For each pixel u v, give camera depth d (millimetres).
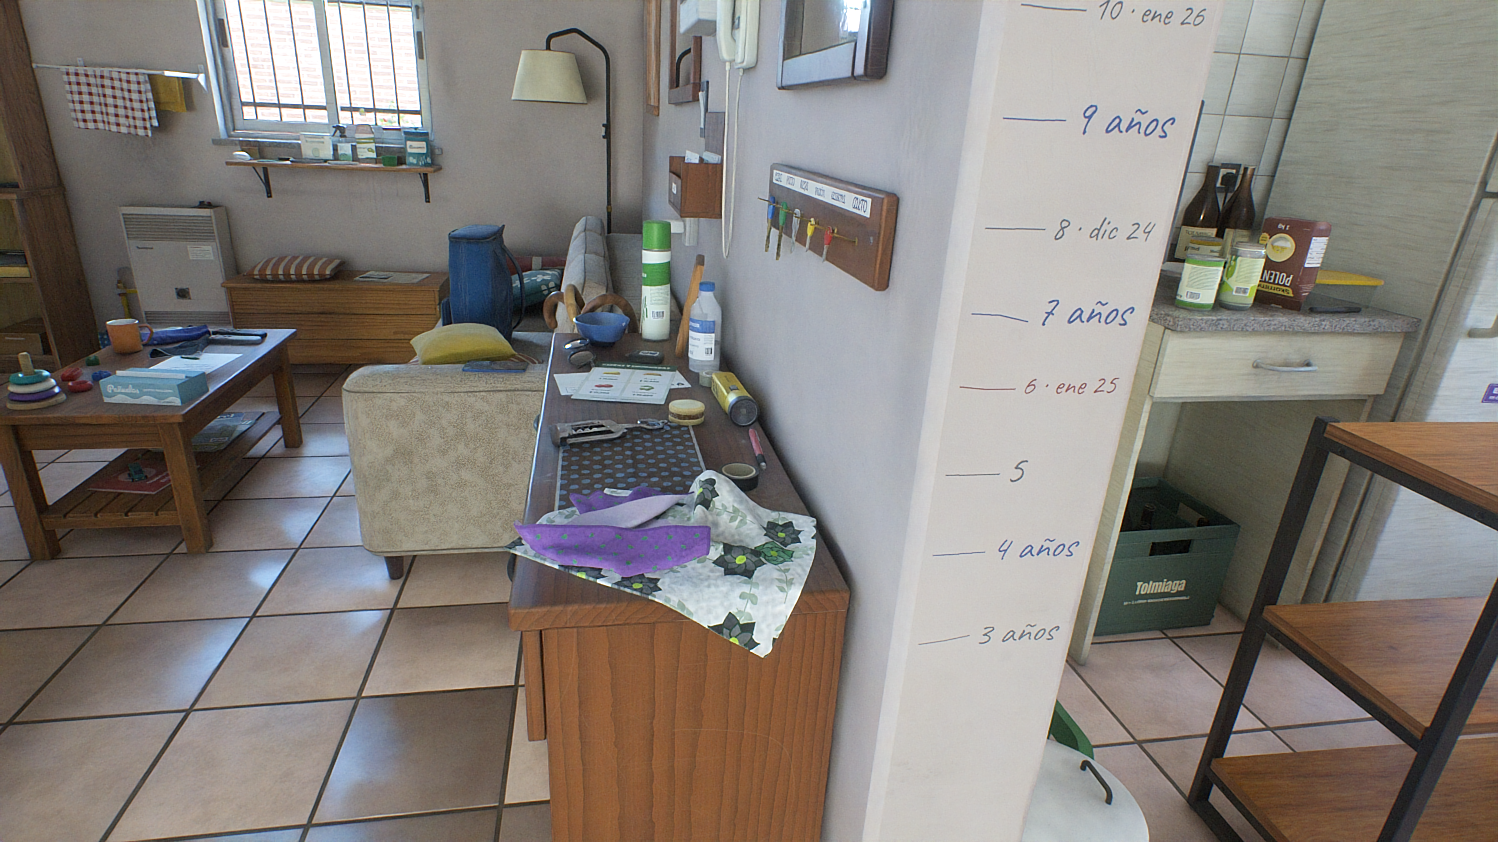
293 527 2388
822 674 816
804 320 982
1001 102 540
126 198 3638
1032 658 731
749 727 825
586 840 842
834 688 826
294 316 3559
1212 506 2261
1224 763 1470
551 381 1326
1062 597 710
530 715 775
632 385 1321
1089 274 598
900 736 737
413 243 3923
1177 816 1525
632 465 1019
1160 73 552
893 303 691
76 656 1799
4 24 3229
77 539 2264
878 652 741
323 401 3397
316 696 1716
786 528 865
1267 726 1779
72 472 2656
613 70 3797
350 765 1543
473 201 3901
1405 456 1116
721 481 877
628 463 1025
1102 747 1692
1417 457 1113
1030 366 618
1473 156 1637
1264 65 2066
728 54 1268
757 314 1261
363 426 1933
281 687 1737
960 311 591
